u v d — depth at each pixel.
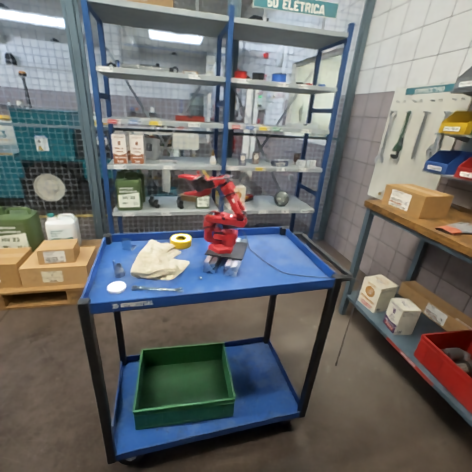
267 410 1.195
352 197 2.721
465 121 1.586
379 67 2.320
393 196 1.555
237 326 1.846
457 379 1.235
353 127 2.667
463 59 1.684
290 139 4.037
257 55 5.311
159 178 5.601
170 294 0.824
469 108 1.653
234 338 1.745
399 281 2.187
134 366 1.362
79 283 1.939
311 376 1.074
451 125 1.507
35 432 1.190
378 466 1.144
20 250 1.965
